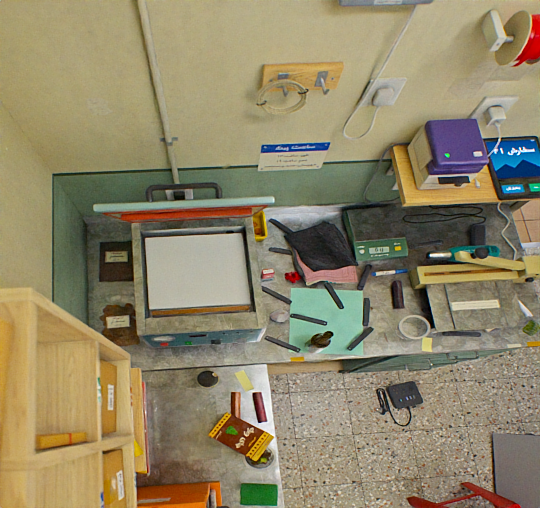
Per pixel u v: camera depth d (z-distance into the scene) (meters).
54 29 0.806
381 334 1.487
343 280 1.524
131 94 0.979
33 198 1.102
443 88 1.026
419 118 1.128
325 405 2.310
